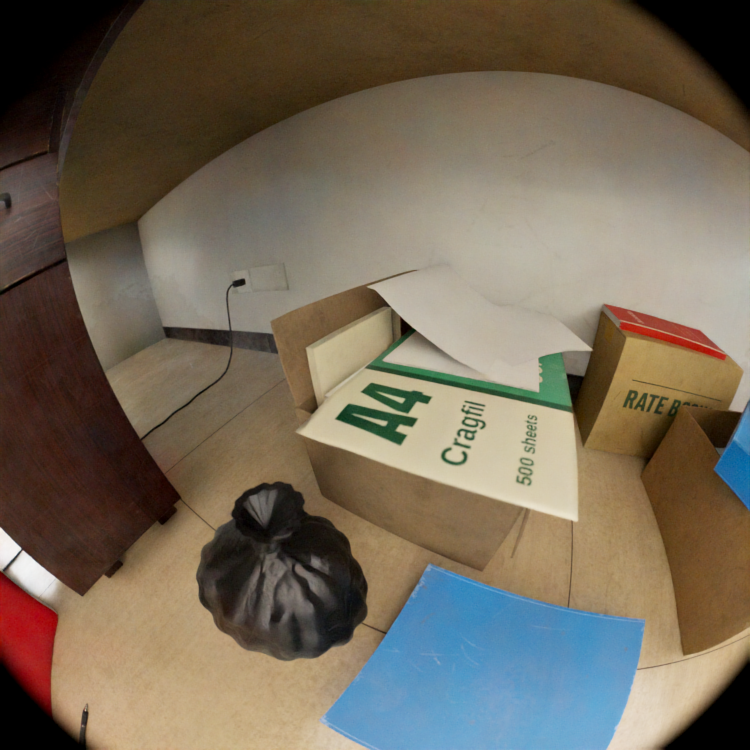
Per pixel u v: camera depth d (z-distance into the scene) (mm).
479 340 401
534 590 266
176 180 748
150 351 1296
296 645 182
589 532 316
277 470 510
